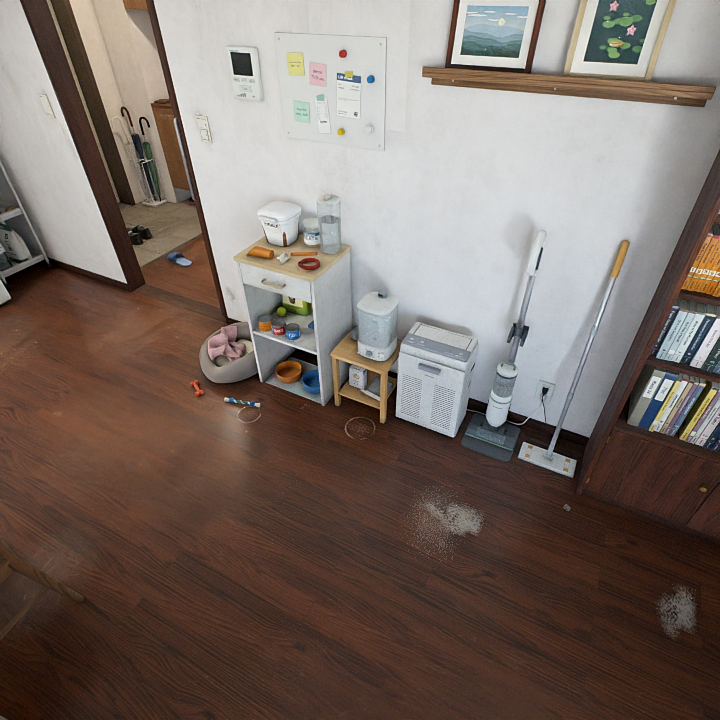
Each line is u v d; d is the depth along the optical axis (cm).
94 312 319.4
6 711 147.4
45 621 167.7
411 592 174.1
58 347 290.0
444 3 151.3
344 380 262.9
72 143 277.2
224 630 164.8
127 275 332.1
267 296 243.3
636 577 177.5
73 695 150.4
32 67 256.5
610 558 183.3
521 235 182.7
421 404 225.0
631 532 191.6
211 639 162.6
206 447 228.1
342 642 161.5
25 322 311.1
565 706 146.9
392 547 187.7
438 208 192.5
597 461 189.5
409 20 158.7
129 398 254.8
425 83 167.7
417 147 182.2
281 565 182.5
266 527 195.0
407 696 149.3
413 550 186.7
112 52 398.2
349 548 187.6
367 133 187.2
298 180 217.0
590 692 149.6
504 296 201.3
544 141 160.5
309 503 203.6
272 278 211.0
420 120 175.8
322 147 201.5
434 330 215.9
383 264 221.6
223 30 192.2
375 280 229.3
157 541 190.7
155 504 204.0
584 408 214.8
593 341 193.9
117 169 442.7
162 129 418.5
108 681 153.3
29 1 235.1
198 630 164.9
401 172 191.1
